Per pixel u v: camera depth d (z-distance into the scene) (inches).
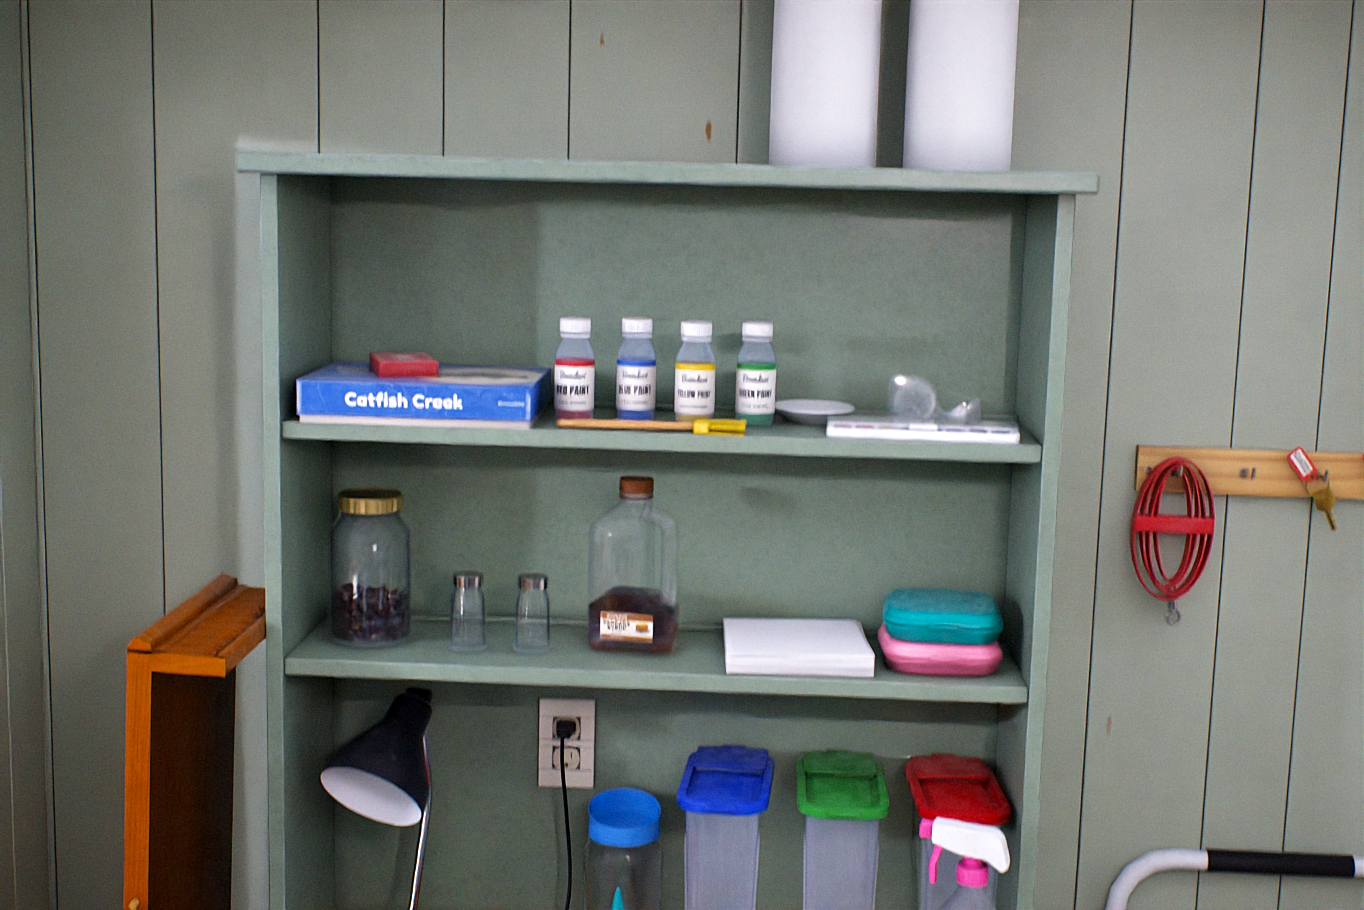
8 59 83.46
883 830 87.84
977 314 83.59
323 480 84.71
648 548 86.19
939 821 75.37
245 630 77.22
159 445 87.60
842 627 82.97
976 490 84.91
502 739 88.12
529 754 88.17
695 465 85.43
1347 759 86.98
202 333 86.58
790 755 87.48
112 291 86.48
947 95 75.62
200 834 81.22
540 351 84.94
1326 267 83.29
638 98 83.71
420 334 85.11
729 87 83.41
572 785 88.07
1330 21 81.53
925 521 85.28
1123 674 86.89
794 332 84.17
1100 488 85.53
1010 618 83.52
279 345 76.37
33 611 88.42
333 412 76.66
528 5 83.29
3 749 85.45
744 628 82.34
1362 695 86.43
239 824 90.51
